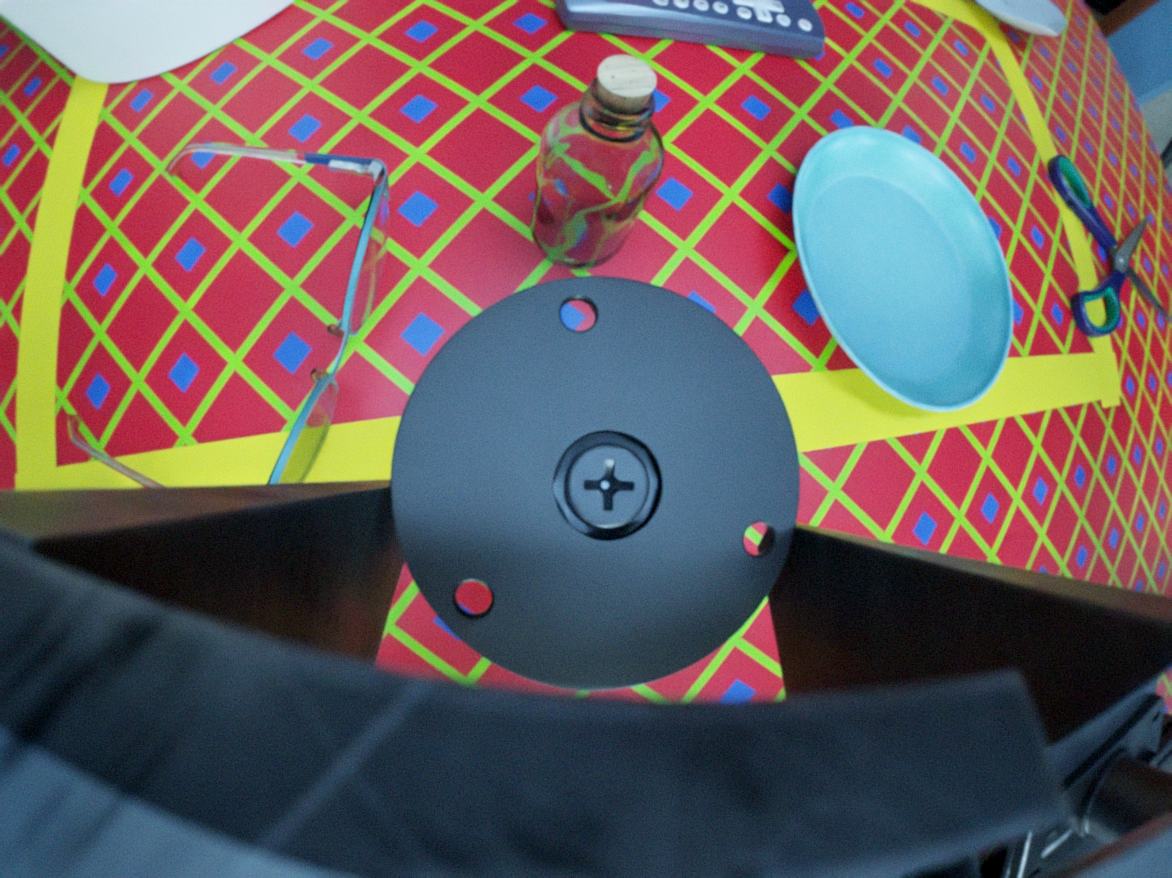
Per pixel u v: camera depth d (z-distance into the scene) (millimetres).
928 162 226
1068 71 307
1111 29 718
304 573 59
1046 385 256
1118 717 217
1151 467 279
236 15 179
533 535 97
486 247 210
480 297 208
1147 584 273
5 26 166
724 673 213
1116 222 294
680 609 100
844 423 228
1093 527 259
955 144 258
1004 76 281
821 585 90
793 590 101
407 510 94
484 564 95
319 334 197
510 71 216
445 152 209
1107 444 267
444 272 206
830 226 230
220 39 187
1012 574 50
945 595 56
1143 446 278
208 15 167
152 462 182
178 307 187
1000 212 260
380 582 92
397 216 205
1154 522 278
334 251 200
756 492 104
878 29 258
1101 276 280
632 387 101
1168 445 288
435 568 94
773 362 225
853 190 234
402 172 206
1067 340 264
